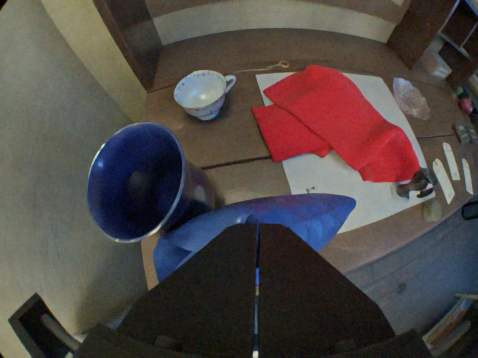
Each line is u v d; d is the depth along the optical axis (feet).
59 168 0.892
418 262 2.900
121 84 1.529
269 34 1.274
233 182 0.893
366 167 0.883
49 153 0.784
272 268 0.187
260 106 1.025
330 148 0.897
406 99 1.103
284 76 1.098
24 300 0.277
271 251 0.220
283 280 0.167
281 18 1.228
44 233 0.653
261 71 1.117
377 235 0.808
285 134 0.900
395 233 0.806
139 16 0.752
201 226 0.335
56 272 0.657
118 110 1.808
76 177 1.088
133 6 0.641
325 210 0.447
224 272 0.181
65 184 0.949
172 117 1.010
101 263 1.182
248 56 1.168
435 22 0.582
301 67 1.141
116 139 0.355
